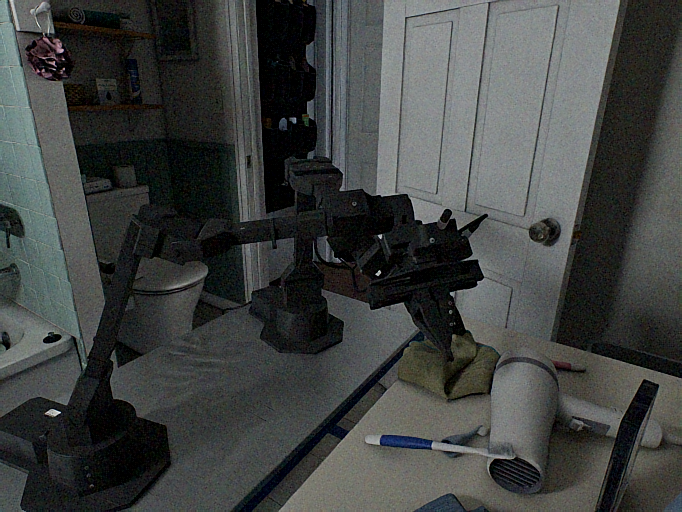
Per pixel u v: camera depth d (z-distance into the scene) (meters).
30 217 1.484
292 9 2.574
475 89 1.298
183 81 2.333
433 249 0.548
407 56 1.511
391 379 1.937
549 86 1.123
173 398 0.866
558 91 1.097
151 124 2.449
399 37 1.513
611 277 1.454
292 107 2.885
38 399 0.777
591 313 1.521
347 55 2.987
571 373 0.724
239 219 2.388
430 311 0.534
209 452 0.738
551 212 1.172
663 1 1.192
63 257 1.435
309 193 0.832
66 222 1.421
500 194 1.297
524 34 1.146
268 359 0.996
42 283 1.591
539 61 1.126
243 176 2.270
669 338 1.411
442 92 1.406
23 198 1.473
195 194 2.538
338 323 1.137
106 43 2.164
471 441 0.580
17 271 1.676
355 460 0.547
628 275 1.425
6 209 1.564
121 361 2.176
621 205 1.381
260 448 0.748
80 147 2.157
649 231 1.359
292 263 1.037
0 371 1.384
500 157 1.274
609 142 1.351
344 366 0.975
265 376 0.937
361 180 3.242
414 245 0.509
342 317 1.186
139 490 0.656
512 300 1.339
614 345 1.370
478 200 1.368
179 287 1.958
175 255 0.553
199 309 2.702
